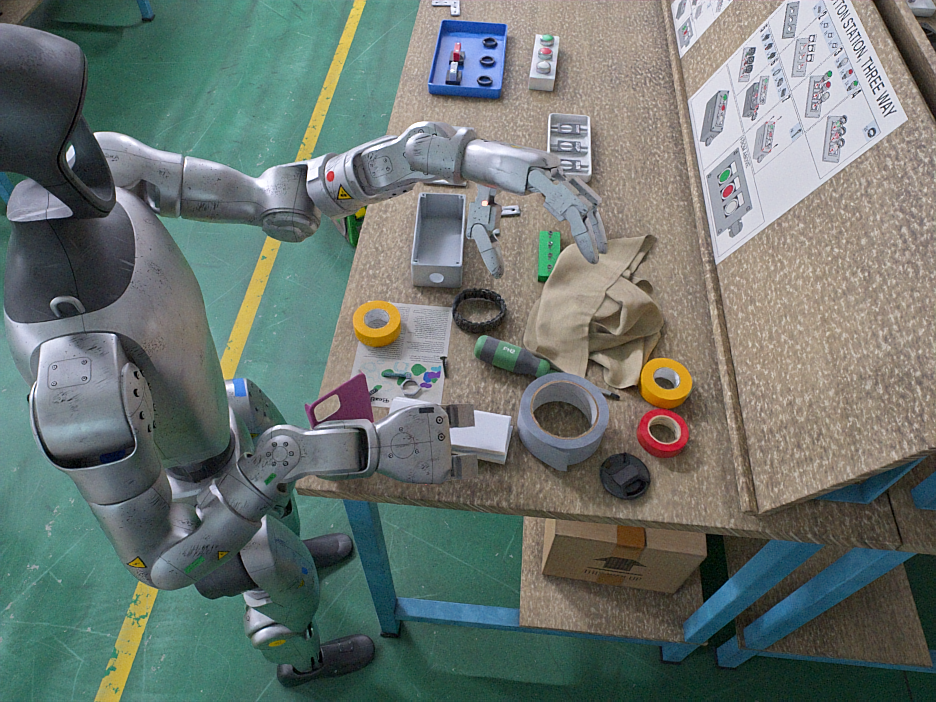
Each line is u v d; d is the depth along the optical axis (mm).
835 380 762
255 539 880
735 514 816
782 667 1465
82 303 558
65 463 562
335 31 2927
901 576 1411
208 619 1495
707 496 829
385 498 824
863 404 721
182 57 2782
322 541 1567
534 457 855
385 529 1625
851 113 887
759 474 809
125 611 1500
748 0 1208
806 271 859
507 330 973
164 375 609
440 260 1046
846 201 842
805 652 1318
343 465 663
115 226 608
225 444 794
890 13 981
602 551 1248
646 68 1377
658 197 1148
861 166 841
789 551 922
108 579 1540
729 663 1427
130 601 1513
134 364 586
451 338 962
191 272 703
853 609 1369
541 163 614
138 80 2680
